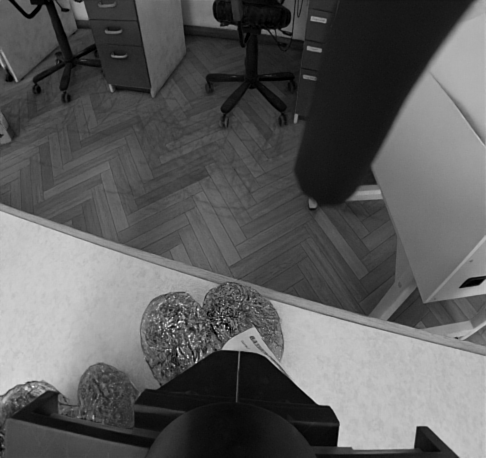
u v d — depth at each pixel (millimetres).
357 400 259
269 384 132
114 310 306
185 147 1744
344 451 86
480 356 274
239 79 1908
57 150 1762
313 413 95
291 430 75
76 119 1927
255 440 63
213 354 164
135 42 1727
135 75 1902
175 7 2010
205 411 76
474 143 443
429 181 572
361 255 1357
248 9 1445
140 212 1493
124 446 79
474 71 428
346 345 286
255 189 1568
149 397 96
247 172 1633
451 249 514
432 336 288
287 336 293
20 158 1736
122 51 1801
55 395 98
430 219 576
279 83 2110
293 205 1512
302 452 68
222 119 1787
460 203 485
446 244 528
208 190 1566
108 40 1759
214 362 153
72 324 297
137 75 1898
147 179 1612
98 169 1661
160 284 323
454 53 467
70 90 2133
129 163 1681
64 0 2491
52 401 96
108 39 1754
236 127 1838
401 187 681
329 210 1495
